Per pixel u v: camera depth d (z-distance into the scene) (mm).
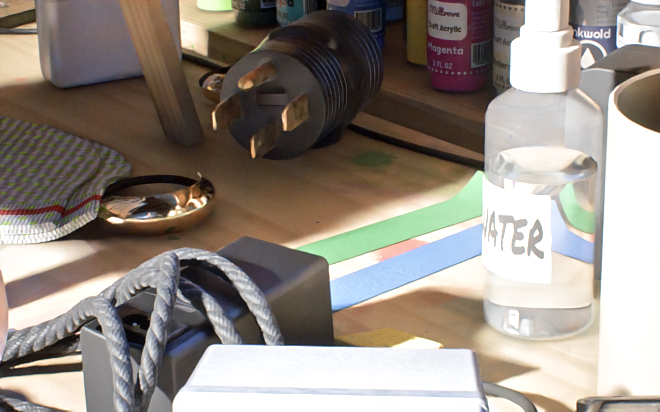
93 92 952
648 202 506
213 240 747
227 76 808
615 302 532
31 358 642
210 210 762
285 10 1012
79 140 851
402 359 494
